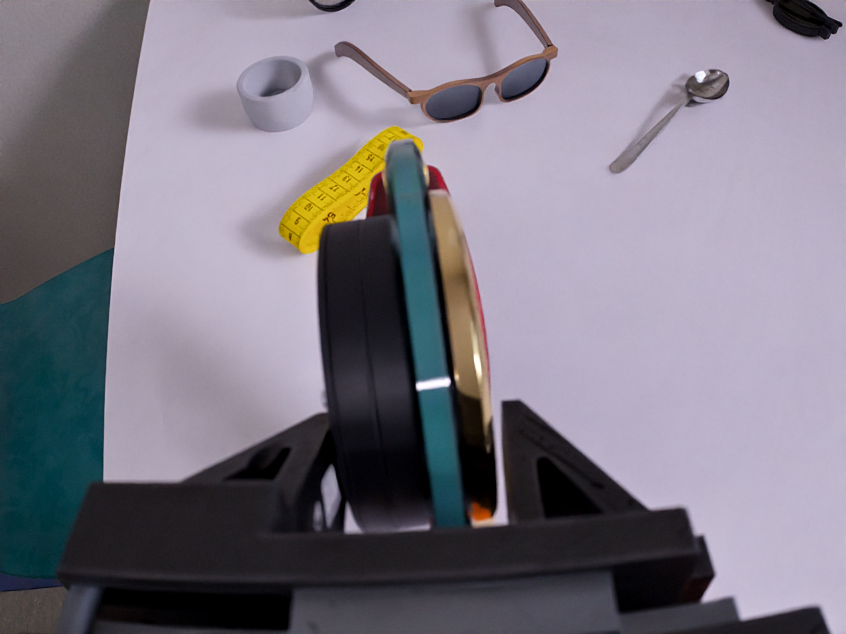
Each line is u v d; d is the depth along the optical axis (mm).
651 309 335
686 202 372
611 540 75
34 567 564
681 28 465
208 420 320
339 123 427
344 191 361
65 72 726
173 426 319
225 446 312
